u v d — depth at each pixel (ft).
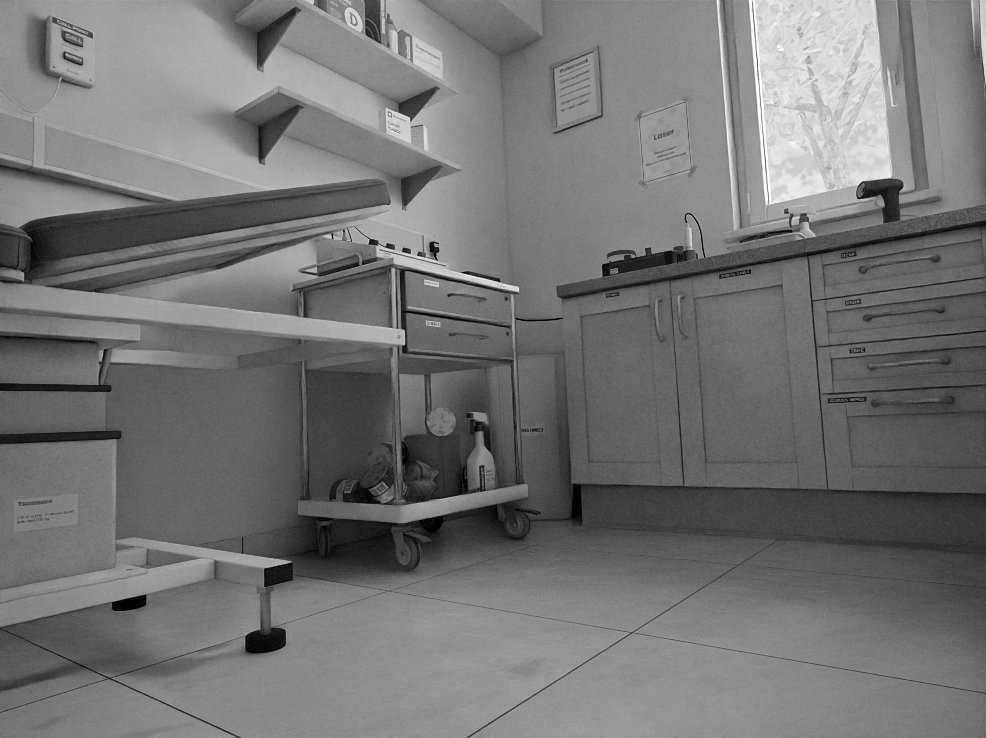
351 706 2.900
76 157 5.159
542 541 6.674
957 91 6.672
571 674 3.153
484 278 6.948
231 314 3.586
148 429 5.567
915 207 6.855
